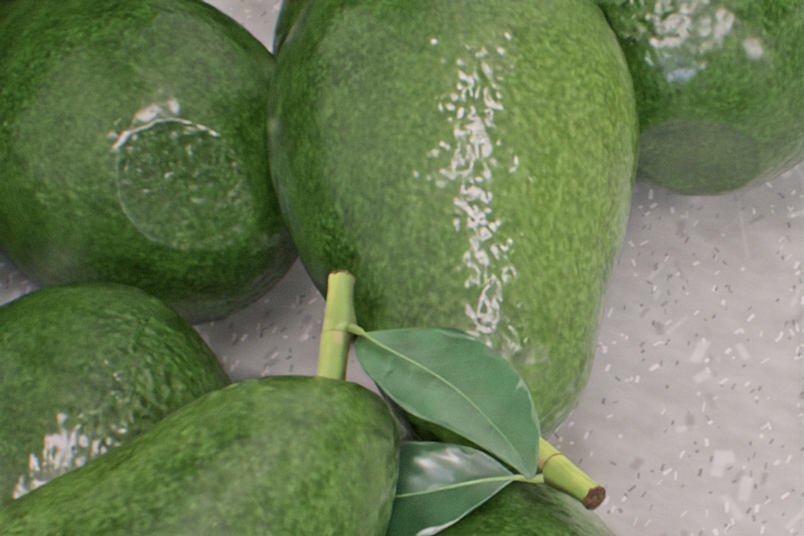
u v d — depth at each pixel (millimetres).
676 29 432
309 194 389
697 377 465
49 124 415
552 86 386
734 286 479
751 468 452
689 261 483
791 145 454
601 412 459
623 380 464
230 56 429
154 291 425
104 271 422
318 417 335
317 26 396
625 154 401
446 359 343
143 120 412
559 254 379
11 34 432
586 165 387
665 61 433
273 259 432
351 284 362
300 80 393
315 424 334
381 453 342
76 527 314
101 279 424
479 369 339
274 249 430
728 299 477
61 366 374
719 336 471
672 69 433
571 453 453
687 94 435
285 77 399
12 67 424
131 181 413
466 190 375
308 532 327
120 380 376
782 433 457
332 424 336
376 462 340
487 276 371
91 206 414
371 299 378
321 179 385
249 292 436
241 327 471
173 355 387
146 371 379
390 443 345
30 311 385
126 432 371
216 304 434
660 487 449
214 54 426
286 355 467
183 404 382
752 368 467
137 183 414
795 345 470
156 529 315
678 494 448
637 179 460
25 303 389
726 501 447
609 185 393
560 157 383
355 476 335
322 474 331
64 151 413
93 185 413
